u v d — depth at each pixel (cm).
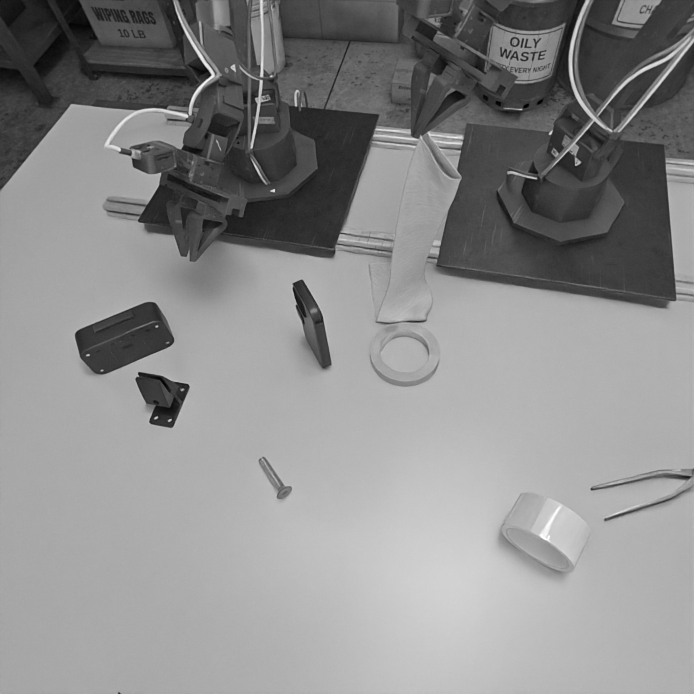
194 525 74.1
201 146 74.0
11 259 102.6
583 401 80.1
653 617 64.8
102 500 76.7
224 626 67.2
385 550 70.8
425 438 78.6
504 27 212.6
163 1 232.4
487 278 93.1
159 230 104.0
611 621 64.8
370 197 105.2
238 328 90.9
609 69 225.6
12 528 75.3
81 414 84.1
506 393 81.5
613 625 64.6
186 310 93.5
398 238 80.0
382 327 89.2
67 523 75.2
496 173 101.3
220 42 71.2
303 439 79.7
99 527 74.7
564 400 80.3
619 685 61.6
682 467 74.0
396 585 68.5
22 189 113.0
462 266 90.2
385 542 71.4
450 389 82.4
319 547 71.5
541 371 83.1
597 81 231.7
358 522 72.9
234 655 65.5
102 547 73.2
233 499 75.6
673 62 72.6
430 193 75.2
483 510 72.7
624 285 86.1
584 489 73.3
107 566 71.9
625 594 66.2
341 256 97.8
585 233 91.1
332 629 66.3
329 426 80.5
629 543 69.3
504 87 57.6
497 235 93.3
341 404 82.3
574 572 67.9
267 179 100.1
